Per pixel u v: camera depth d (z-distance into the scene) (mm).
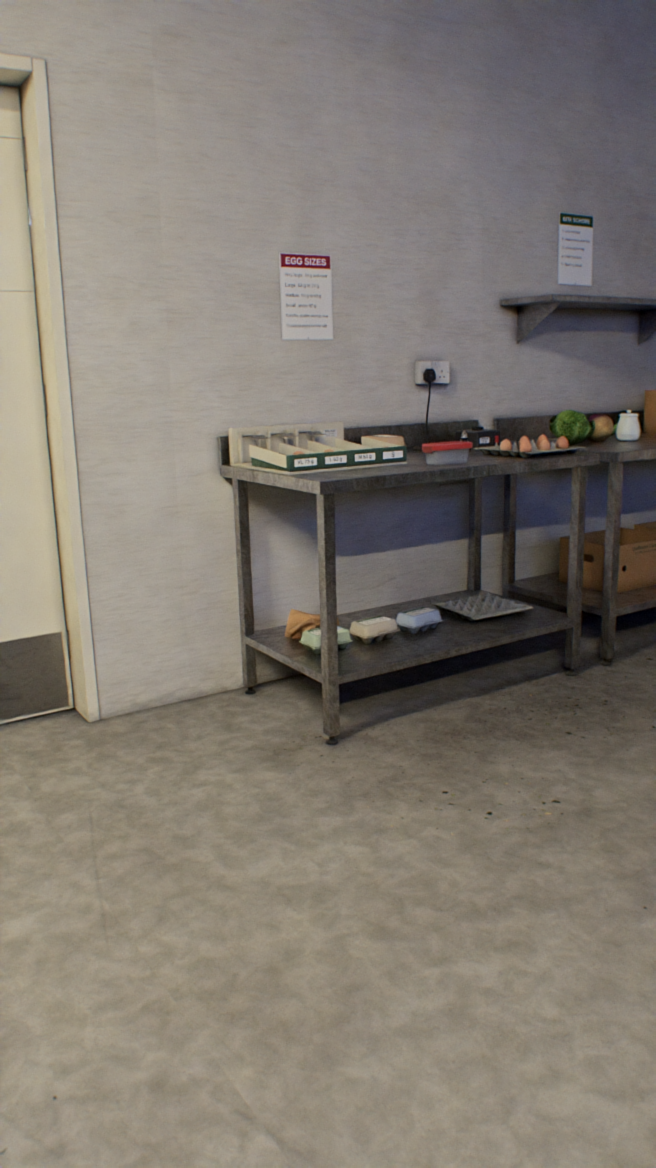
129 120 2769
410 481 2773
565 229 3832
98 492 2949
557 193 3775
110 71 2708
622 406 4239
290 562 3402
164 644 3183
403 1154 1324
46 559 3041
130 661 3124
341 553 3521
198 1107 1423
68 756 2802
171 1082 1478
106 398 2904
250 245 3071
